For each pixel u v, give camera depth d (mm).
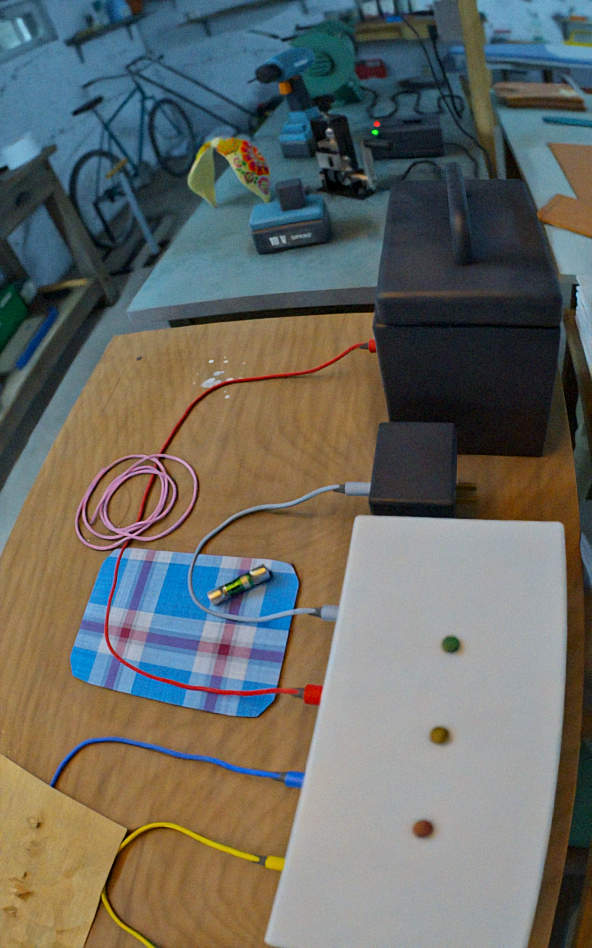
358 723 261
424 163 862
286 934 200
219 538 493
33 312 2346
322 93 1207
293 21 2978
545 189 837
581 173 849
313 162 967
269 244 750
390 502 370
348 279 677
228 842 333
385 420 523
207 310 747
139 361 686
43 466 619
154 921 301
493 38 2736
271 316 787
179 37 3192
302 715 381
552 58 1224
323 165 803
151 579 482
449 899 193
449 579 294
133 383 662
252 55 3287
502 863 197
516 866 194
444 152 856
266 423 560
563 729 320
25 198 1785
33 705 436
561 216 764
